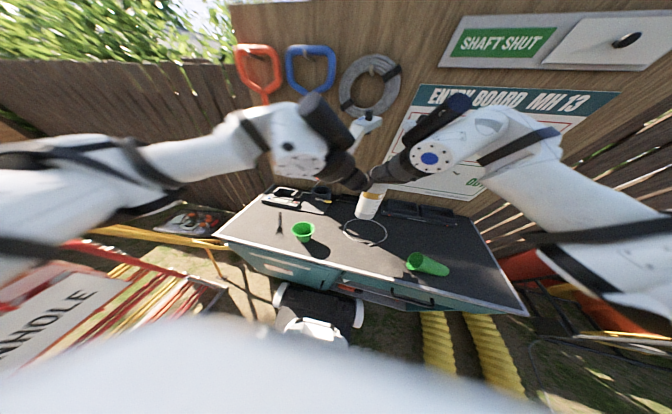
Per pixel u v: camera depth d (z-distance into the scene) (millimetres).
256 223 703
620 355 937
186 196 1812
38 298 422
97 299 537
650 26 283
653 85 341
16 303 412
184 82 732
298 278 943
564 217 177
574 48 320
